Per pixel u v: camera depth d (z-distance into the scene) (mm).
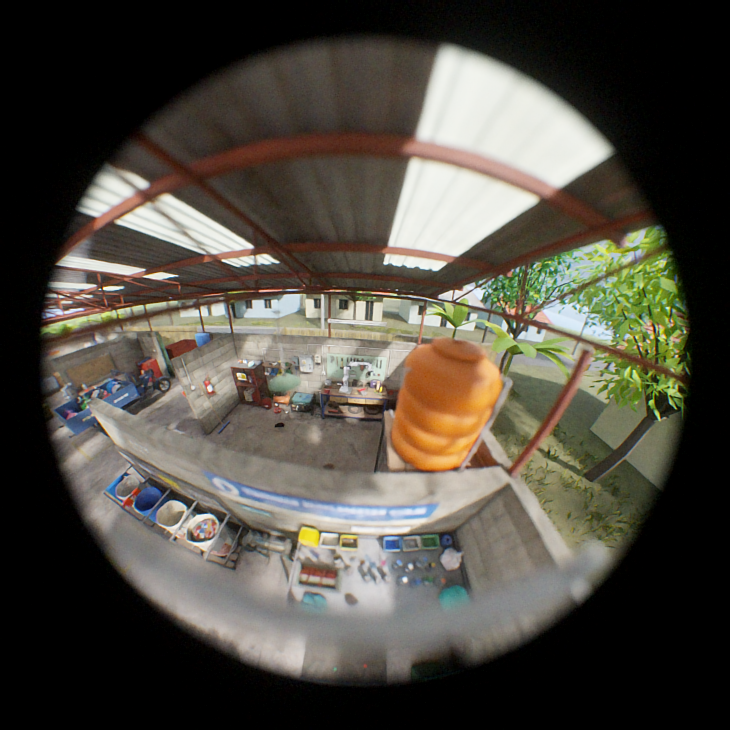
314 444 3530
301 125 397
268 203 876
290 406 4301
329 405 4556
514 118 254
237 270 2335
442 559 1171
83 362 2330
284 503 1139
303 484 988
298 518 1312
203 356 3119
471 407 978
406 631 125
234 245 1445
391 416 1891
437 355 1172
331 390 4112
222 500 1362
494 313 1467
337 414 4252
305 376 4502
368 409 4396
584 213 448
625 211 335
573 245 783
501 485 1002
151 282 2214
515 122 263
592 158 235
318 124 390
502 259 1420
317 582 1006
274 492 1087
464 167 476
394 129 420
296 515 1253
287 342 4121
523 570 580
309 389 4667
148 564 122
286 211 1022
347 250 1581
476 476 1059
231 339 4028
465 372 1008
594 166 256
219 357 3629
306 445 3477
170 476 1272
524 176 440
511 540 771
